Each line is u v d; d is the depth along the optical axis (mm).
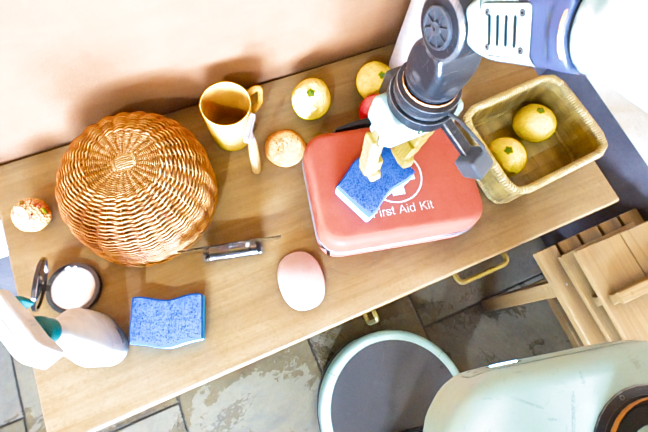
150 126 578
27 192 645
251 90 640
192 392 1270
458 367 1351
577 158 722
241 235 649
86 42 524
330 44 723
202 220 612
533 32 238
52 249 621
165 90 661
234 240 646
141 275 619
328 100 689
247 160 689
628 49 192
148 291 613
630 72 196
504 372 341
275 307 619
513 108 750
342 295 632
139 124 574
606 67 205
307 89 676
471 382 344
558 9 218
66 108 611
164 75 630
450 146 632
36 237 625
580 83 1145
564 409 326
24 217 588
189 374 582
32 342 385
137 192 542
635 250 996
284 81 741
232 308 614
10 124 596
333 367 1135
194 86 680
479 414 321
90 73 571
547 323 1417
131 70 595
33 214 594
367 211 560
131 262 606
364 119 655
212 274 627
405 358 1151
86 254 623
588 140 695
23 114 589
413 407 1114
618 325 937
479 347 1375
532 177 715
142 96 652
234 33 610
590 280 971
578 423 323
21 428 1207
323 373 1231
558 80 694
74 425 553
